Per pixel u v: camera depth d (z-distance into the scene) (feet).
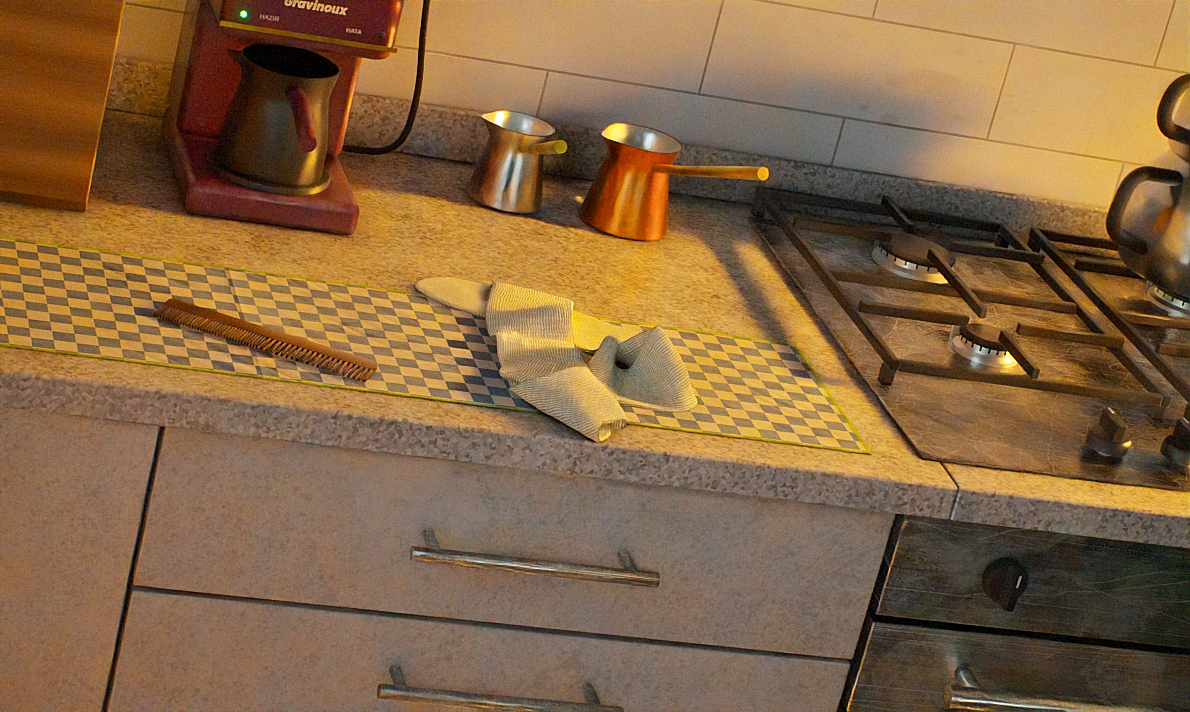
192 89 8.939
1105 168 10.227
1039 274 9.809
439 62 9.545
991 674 8.569
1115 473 8.529
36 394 7.498
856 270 9.581
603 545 8.144
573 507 8.077
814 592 8.352
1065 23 9.979
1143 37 10.064
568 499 8.064
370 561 8.005
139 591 7.892
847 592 8.376
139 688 8.001
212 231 8.625
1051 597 8.511
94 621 7.893
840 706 8.553
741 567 8.268
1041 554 8.446
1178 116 9.774
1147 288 10.083
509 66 9.603
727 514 8.192
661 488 8.114
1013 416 8.746
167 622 7.942
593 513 8.098
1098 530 8.361
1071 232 10.269
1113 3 9.989
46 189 8.428
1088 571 8.504
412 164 9.548
